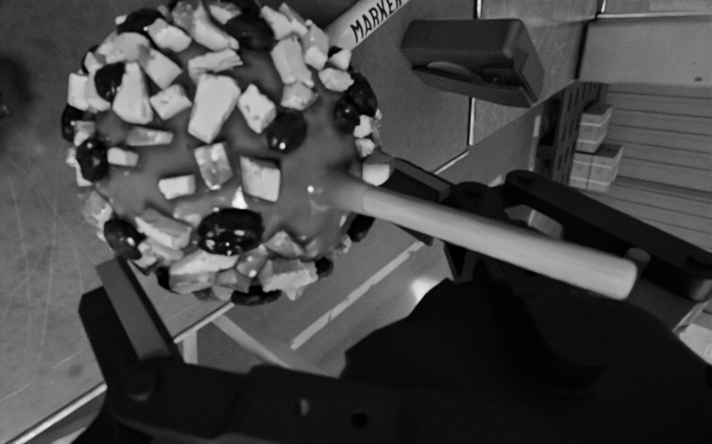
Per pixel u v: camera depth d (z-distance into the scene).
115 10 0.120
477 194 0.116
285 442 0.058
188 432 0.064
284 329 1.413
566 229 0.112
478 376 0.073
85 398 0.147
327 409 0.062
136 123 0.082
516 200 0.122
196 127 0.077
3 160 0.111
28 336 0.128
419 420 0.058
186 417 0.066
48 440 0.793
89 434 0.069
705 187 3.473
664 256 0.096
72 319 0.136
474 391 0.070
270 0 0.156
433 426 0.057
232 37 0.086
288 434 0.059
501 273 0.085
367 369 0.074
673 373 0.073
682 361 0.075
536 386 0.071
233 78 0.083
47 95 0.114
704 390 0.070
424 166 0.278
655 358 0.075
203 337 1.160
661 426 0.065
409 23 0.222
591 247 0.108
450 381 0.072
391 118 0.235
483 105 0.318
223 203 0.085
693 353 0.076
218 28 0.084
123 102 0.079
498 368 0.074
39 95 0.112
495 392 0.070
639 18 0.432
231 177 0.083
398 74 0.228
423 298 0.089
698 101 3.238
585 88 2.870
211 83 0.077
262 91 0.085
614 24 0.428
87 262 0.134
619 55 0.437
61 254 0.128
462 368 0.074
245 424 0.060
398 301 1.988
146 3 0.125
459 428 0.057
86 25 0.116
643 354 0.076
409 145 0.257
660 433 0.064
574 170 3.214
